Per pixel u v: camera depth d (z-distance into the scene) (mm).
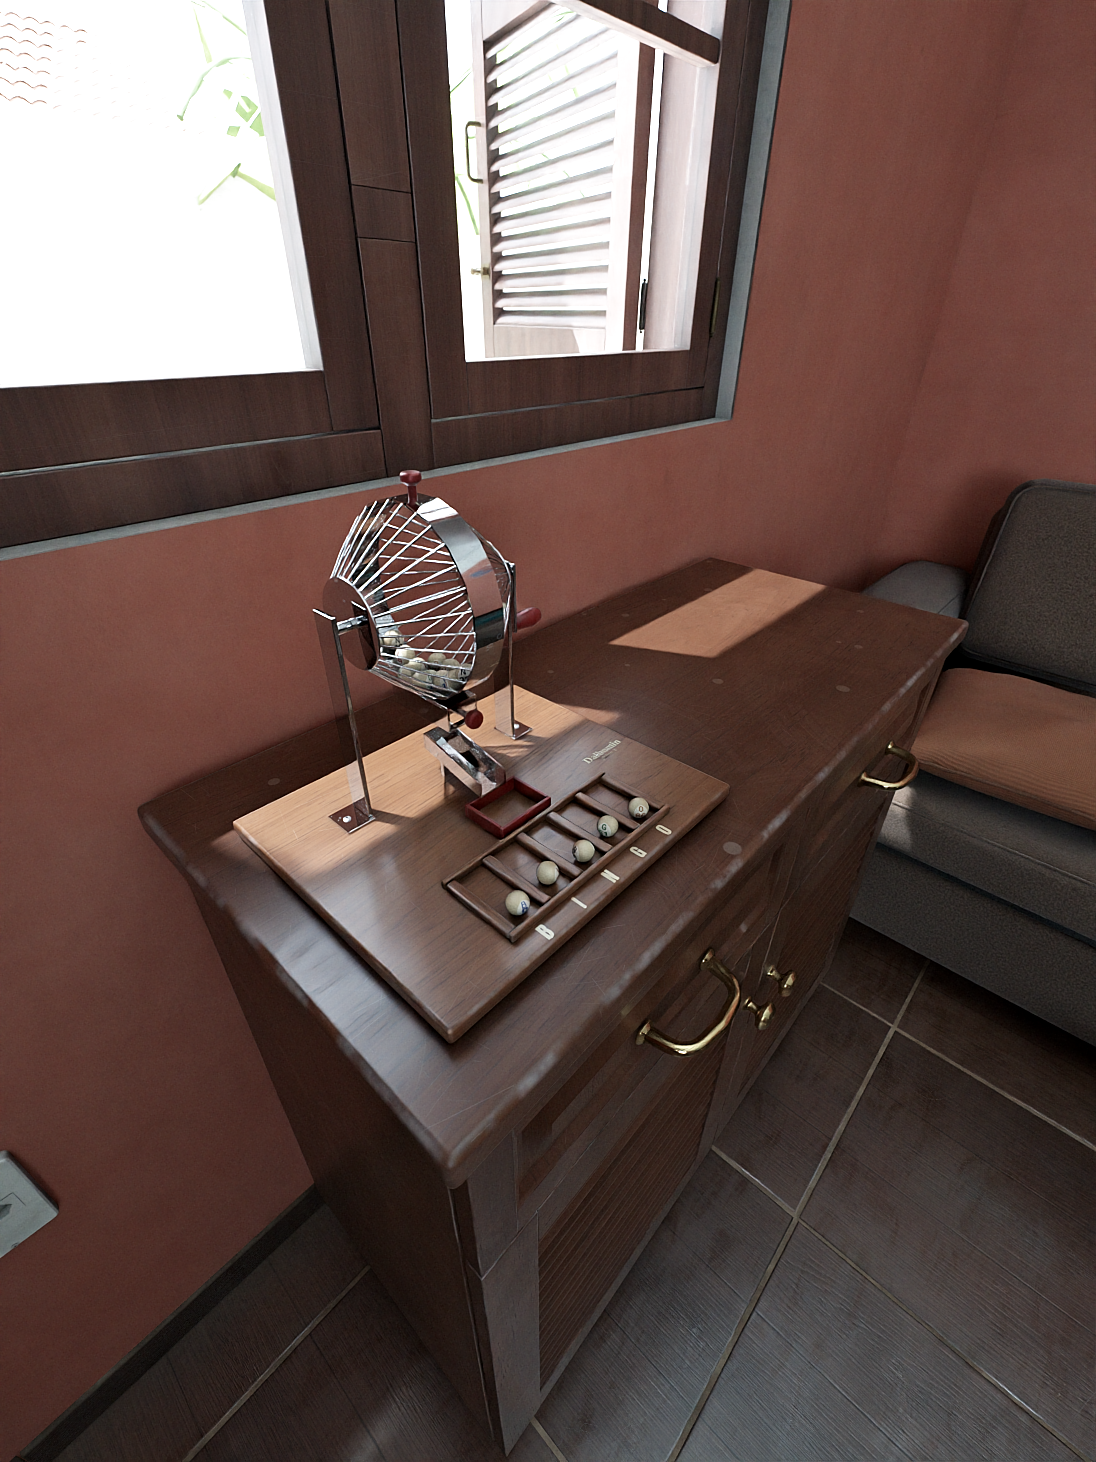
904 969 1350
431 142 558
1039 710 1139
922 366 1555
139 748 538
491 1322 484
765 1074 1161
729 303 953
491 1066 348
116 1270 735
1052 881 1022
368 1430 789
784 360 1071
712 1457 772
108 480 479
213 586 533
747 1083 1011
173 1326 833
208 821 514
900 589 1482
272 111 479
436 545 686
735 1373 833
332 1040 366
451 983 373
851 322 1197
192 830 505
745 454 1092
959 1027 1240
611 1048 461
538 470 754
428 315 615
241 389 522
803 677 724
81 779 514
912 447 1656
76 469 463
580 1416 800
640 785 530
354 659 442
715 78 775
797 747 607
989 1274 921
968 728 1118
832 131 931
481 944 396
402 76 524
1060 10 1217
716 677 723
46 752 489
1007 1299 898
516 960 386
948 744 1114
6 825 487
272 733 625
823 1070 1168
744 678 721
